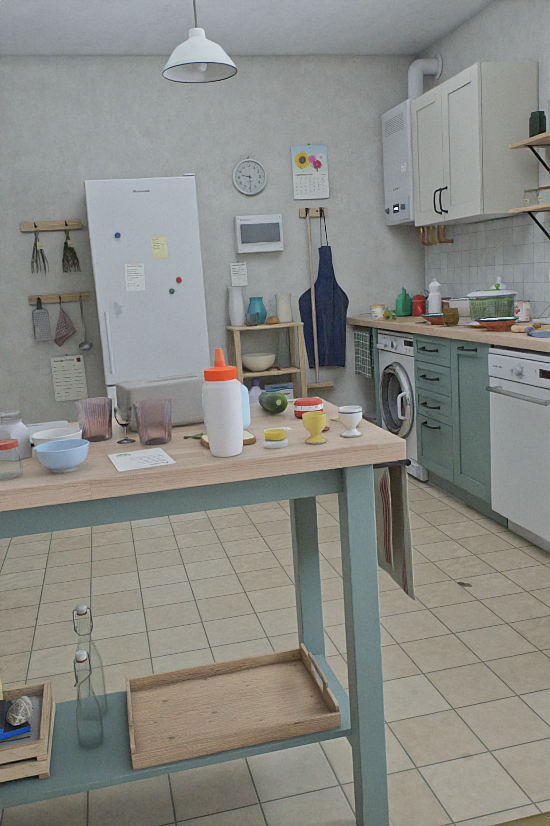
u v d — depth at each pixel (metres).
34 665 2.500
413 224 5.003
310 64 4.804
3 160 4.475
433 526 3.565
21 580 3.246
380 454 1.430
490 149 3.714
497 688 2.180
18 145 4.481
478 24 4.202
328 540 3.475
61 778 1.556
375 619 1.540
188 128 4.692
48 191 4.560
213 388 1.363
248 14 3.975
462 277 4.684
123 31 4.106
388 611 2.716
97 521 1.394
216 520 3.875
